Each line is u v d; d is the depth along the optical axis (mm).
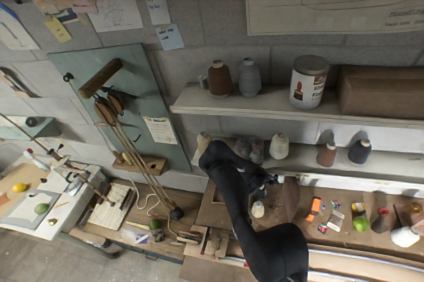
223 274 844
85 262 1738
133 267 1670
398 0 419
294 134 824
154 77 728
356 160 711
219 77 581
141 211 1385
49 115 1154
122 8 577
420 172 678
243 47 600
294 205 836
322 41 528
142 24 605
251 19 525
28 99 1074
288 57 589
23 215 1275
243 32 565
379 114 496
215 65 571
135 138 1055
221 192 479
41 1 615
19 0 630
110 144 1239
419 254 784
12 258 1853
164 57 687
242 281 815
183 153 1056
